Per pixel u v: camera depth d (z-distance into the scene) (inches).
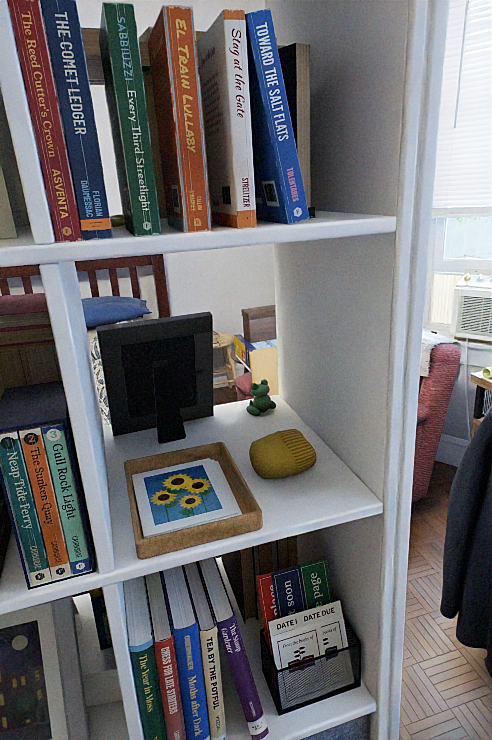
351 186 23.50
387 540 25.80
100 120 122.26
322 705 29.94
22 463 19.24
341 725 30.37
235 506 24.89
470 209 90.77
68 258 17.07
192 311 144.14
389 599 27.24
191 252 138.72
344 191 24.19
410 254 21.07
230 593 38.18
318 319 29.35
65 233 17.11
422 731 56.74
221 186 20.17
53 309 17.47
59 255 16.94
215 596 26.44
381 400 23.82
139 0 117.29
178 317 30.72
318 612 30.64
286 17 27.51
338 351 27.45
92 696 30.60
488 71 83.47
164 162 20.30
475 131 86.99
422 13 17.96
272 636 29.75
